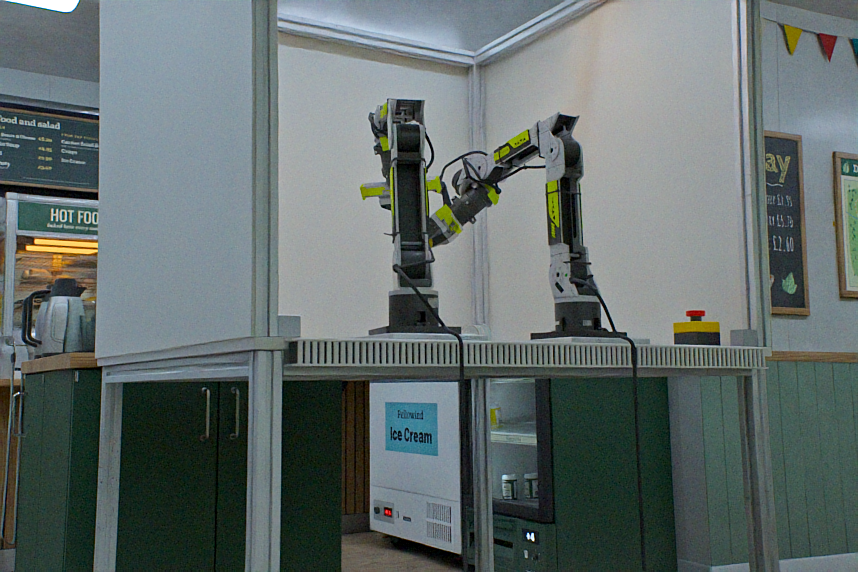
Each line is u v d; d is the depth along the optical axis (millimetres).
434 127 3026
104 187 2440
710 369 2012
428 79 3031
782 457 4174
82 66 5161
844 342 4441
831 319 4416
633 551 3926
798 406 4257
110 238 2363
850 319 4475
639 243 2448
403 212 1871
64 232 4827
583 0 2624
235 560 2700
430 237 2241
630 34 2516
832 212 4487
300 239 2760
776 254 4266
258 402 1516
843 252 4466
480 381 2961
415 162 1865
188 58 1855
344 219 2837
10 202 4719
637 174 2466
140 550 2580
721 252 2219
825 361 4360
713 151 2255
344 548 4899
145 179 2101
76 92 5362
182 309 1829
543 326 2772
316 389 2864
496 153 2181
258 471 1506
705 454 3965
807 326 4337
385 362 1589
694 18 2329
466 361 1669
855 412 4421
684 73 2346
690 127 2319
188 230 1818
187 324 1798
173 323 1876
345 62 2889
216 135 1696
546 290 2767
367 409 5498
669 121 2379
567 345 1783
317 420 2857
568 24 2738
